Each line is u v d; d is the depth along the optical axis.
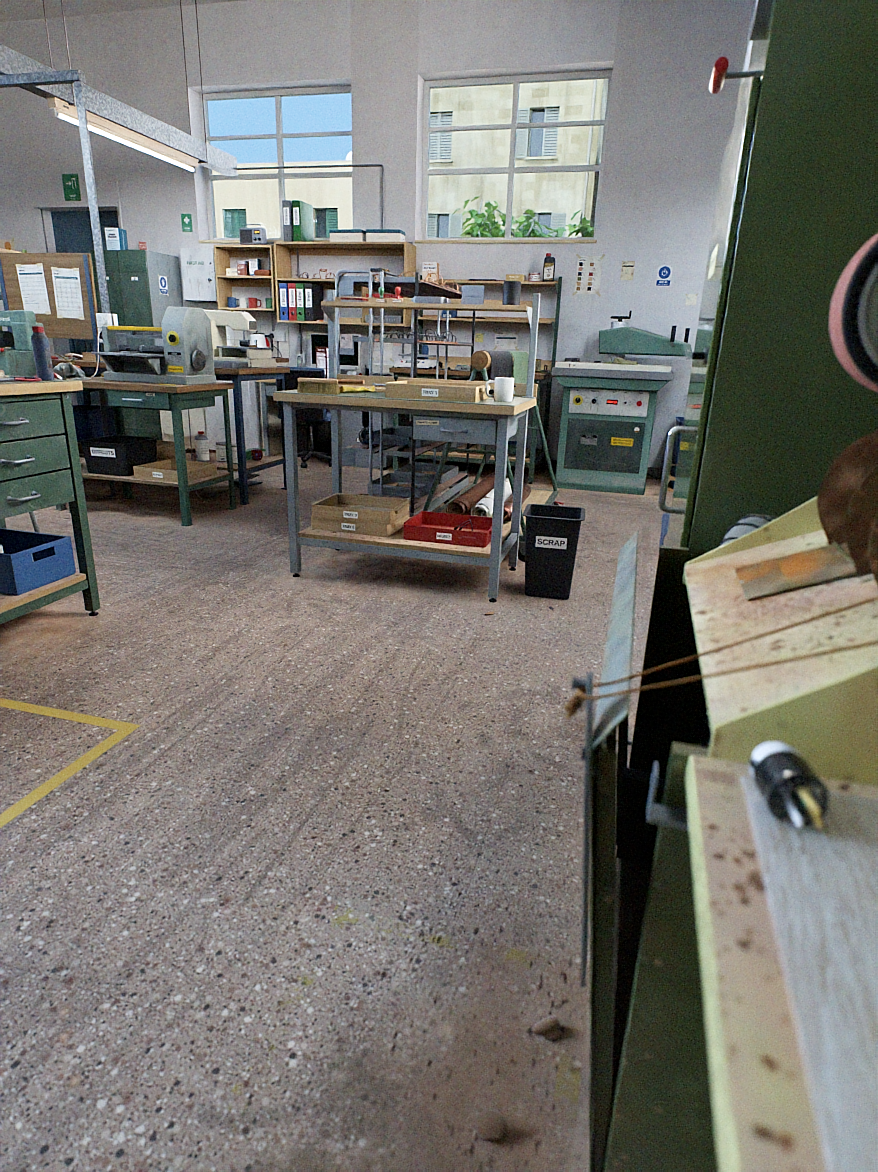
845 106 0.946
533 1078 1.061
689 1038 0.658
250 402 6.410
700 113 5.320
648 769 1.314
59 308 4.562
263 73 6.066
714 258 1.217
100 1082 1.034
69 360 4.686
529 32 5.452
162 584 3.111
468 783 1.772
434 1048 1.101
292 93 6.217
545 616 2.904
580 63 5.432
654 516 4.775
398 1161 0.948
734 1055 0.323
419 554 3.066
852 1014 0.342
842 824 0.481
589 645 2.633
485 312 6.187
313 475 5.787
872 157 0.955
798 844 0.460
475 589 3.198
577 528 2.974
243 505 4.649
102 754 1.837
